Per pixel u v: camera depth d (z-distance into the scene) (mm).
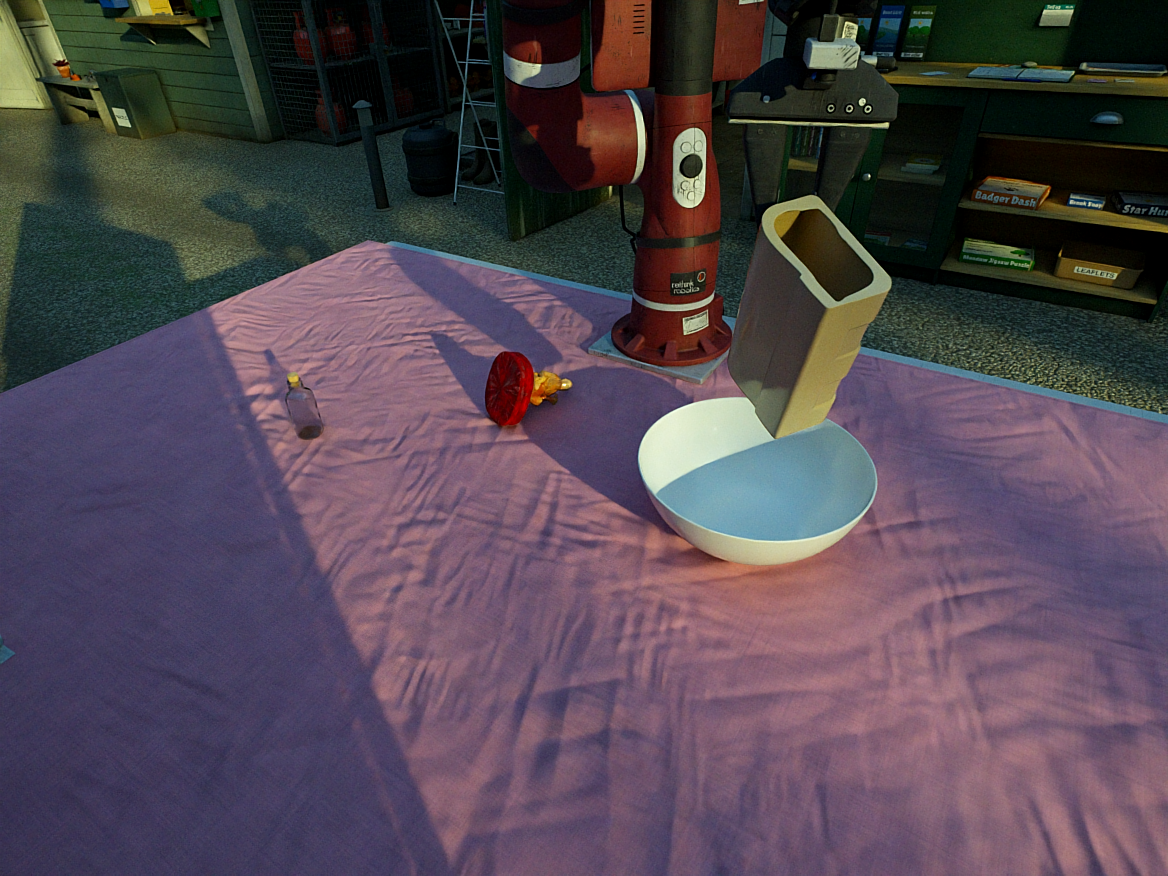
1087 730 601
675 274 1065
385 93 6272
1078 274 2986
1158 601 712
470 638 703
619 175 1048
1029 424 972
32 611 753
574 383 1106
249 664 686
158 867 536
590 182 1049
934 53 3145
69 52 7200
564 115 966
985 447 932
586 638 698
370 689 658
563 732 615
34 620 743
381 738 617
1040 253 3266
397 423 1029
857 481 776
